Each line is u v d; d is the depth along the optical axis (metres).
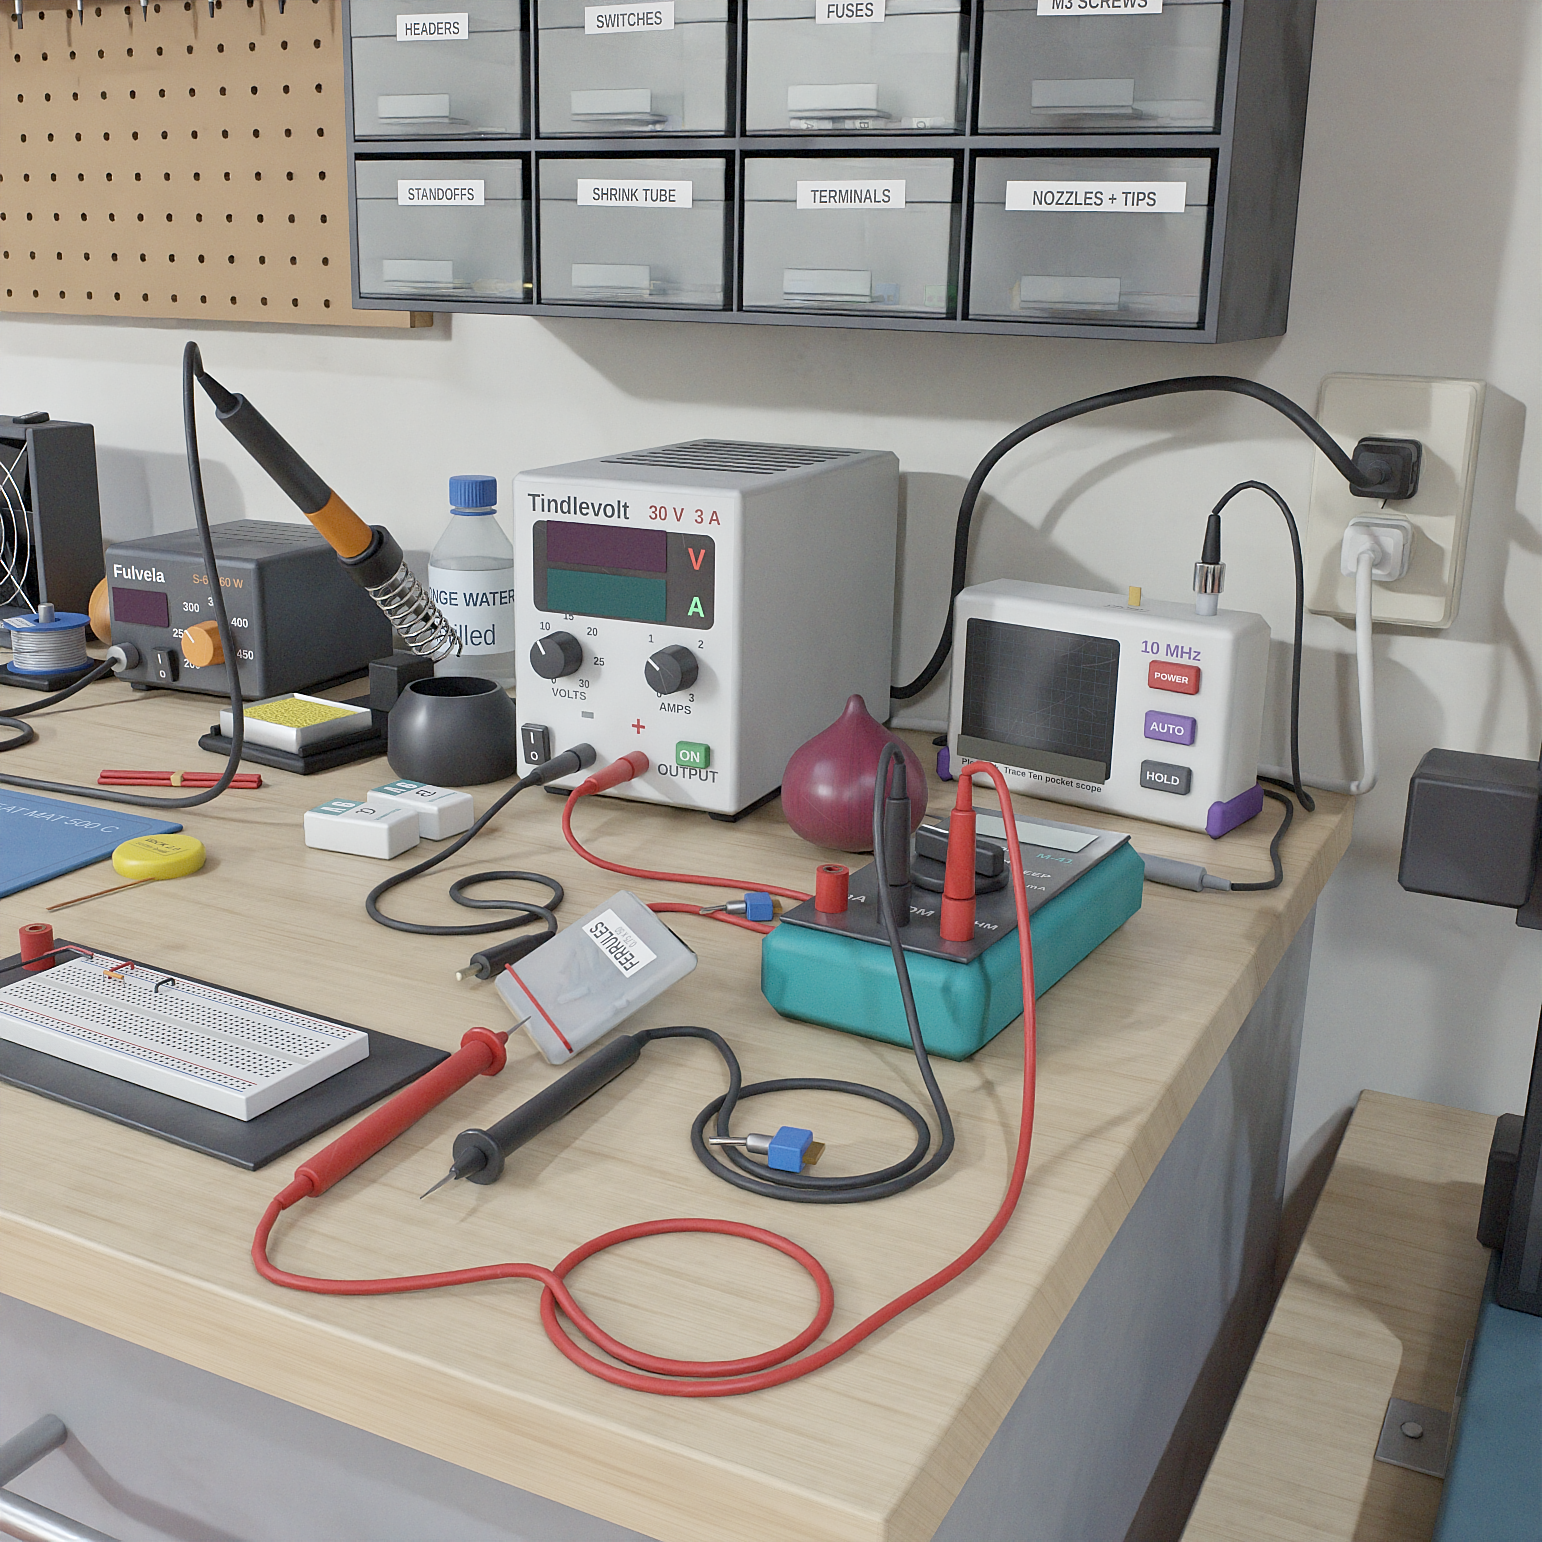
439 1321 0.444
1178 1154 0.667
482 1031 0.573
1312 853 0.816
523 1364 0.427
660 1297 0.456
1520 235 0.833
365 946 0.682
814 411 1.014
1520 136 0.823
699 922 0.714
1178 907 0.743
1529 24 0.811
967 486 0.930
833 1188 0.510
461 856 0.786
